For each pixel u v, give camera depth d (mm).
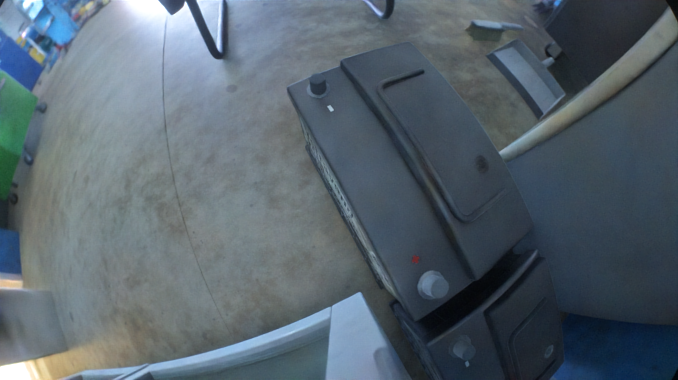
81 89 507
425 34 469
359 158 203
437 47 457
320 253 350
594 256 141
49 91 622
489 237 169
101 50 577
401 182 197
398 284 177
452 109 198
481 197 177
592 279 144
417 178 193
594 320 198
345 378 89
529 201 250
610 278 111
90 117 448
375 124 211
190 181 380
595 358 121
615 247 105
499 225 171
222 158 389
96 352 267
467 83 430
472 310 171
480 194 178
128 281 331
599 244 132
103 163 399
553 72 471
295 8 499
